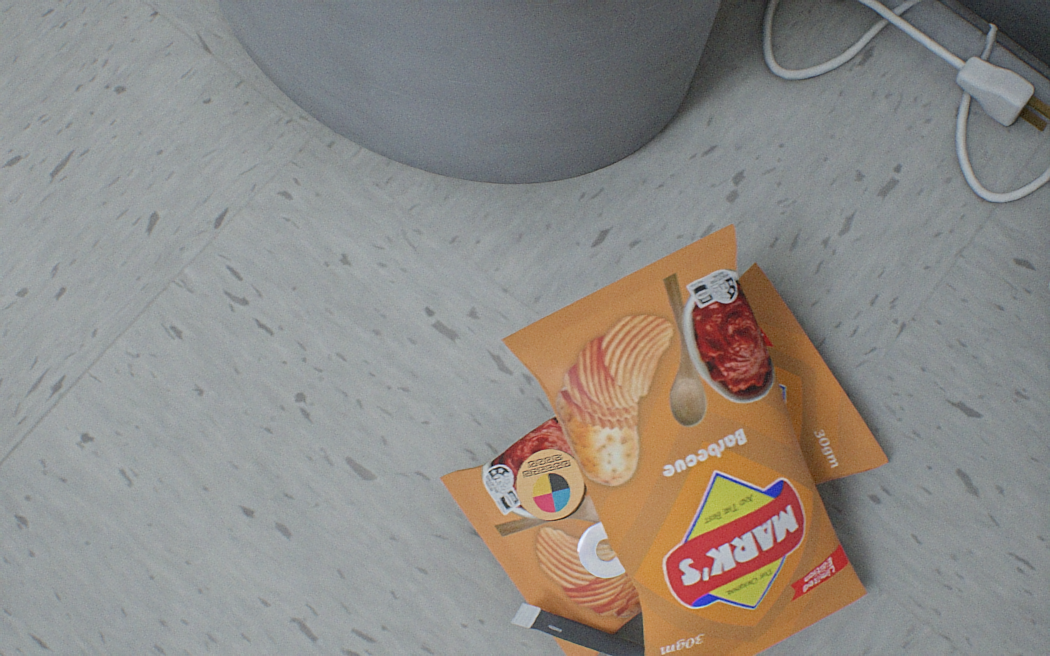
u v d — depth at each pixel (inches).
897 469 25.32
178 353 26.33
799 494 22.27
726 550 21.60
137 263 27.00
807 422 24.22
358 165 27.65
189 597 24.70
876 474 25.29
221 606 24.64
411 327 26.44
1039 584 24.49
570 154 26.09
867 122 27.82
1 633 24.48
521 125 24.46
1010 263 26.71
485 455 25.56
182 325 26.53
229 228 27.22
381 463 25.53
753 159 27.56
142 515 25.24
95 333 26.50
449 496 25.30
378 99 24.61
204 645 24.40
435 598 24.65
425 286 26.73
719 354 21.46
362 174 27.57
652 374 21.12
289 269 26.89
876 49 28.42
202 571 24.87
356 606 24.62
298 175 27.59
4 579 24.83
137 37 28.82
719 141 27.71
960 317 26.33
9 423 25.89
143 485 25.44
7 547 25.04
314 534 25.09
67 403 26.01
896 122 27.82
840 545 23.15
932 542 24.82
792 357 24.83
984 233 26.94
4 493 25.41
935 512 25.02
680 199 27.28
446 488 25.35
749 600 22.14
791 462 22.24
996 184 27.31
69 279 26.91
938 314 26.36
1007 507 25.01
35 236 27.25
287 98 28.21
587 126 24.92
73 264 27.02
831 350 26.15
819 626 24.35
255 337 26.42
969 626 24.27
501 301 26.59
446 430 25.73
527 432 25.70
